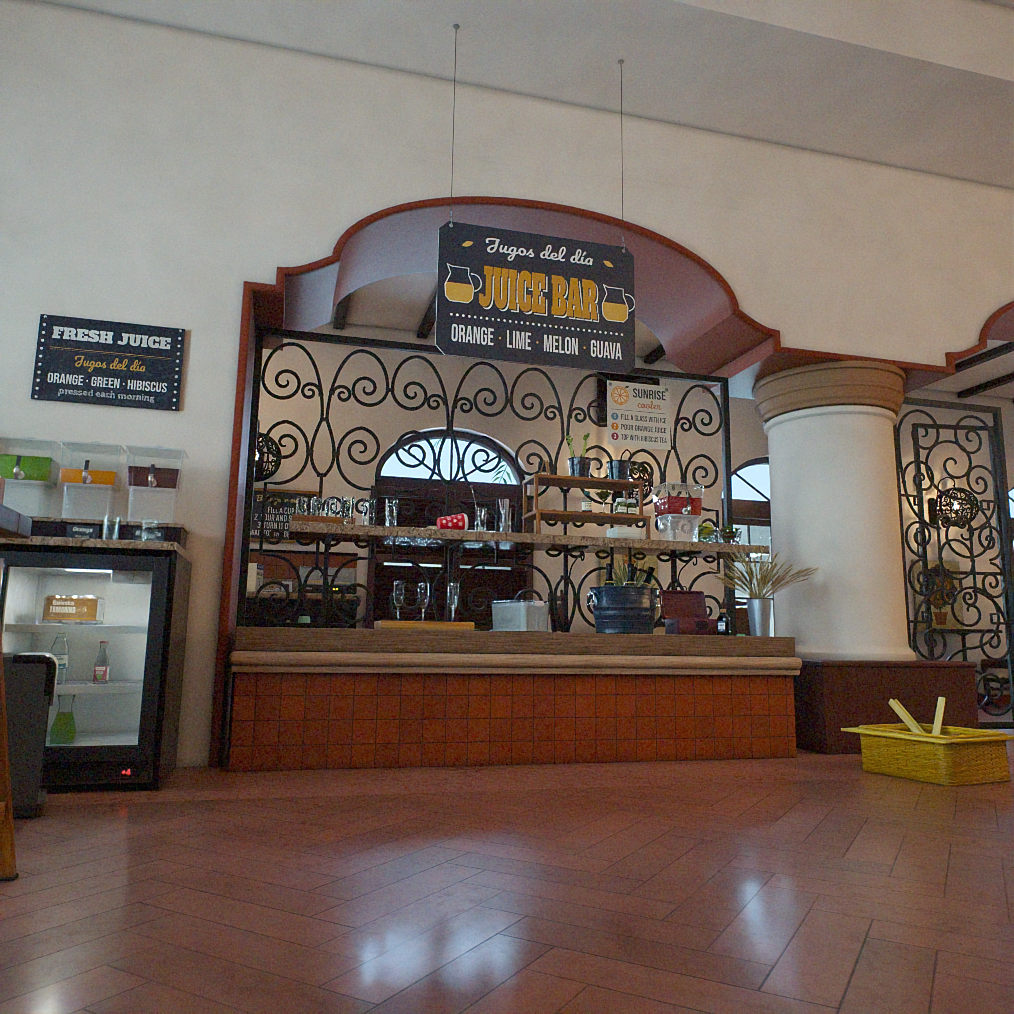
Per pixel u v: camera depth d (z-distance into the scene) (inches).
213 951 58.61
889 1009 50.94
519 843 91.22
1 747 74.51
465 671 147.93
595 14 156.46
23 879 75.03
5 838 74.56
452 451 291.73
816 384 191.87
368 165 167.60
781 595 196.48
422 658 145.33
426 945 60.39
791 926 65.69
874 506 188.28
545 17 157.41
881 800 120.03
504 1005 50.66
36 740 101.04
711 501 309.69
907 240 201.97
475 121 175.68
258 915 66.32
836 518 188.17
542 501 291.83
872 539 186.74
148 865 80.22
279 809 107.23
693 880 78.02
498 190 174.51
